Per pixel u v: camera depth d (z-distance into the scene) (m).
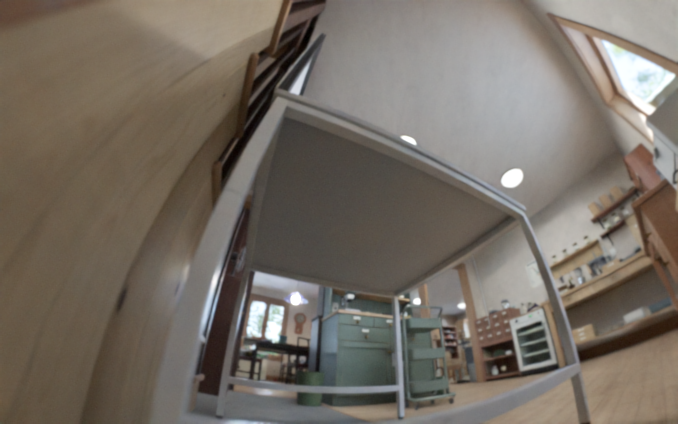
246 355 3.566
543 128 2.090
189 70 0.262
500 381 2.435
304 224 0.953
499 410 0.288
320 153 0.670
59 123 0.091
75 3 0.056
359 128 0.591
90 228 0.158
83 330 0.150
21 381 0.063
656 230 0.505
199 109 0.354
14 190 0.066
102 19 0.087
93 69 0.104
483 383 2.667
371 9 1.394
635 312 1.338
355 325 2.107
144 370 0.312
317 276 1.374
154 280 0.348
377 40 1.597
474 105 2.005
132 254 0.257
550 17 0.995
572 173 2.559
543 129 2.100
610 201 2.073
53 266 0.110
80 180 0.132
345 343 1.954
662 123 0.333
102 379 0.175
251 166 0.364
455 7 1.314
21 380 0.063
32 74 0.056
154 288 0.353
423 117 2.167
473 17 1.353
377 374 1.899
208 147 0.477
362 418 1.144
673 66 0.370
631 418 0.265
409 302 2.908
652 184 1.087
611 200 2.124
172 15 0.164
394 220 0.923
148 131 0.225
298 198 0.827
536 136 2.188
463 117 2.126
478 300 3.849
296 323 5.807
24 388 0.063
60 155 0.101
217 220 0.287
